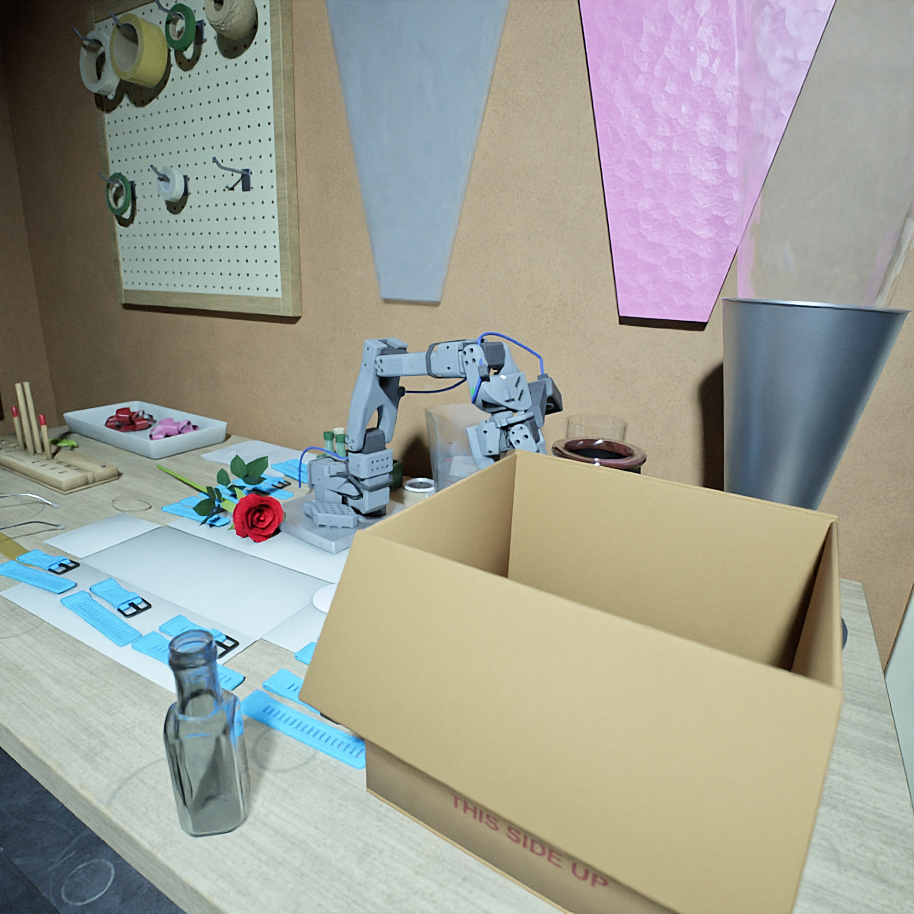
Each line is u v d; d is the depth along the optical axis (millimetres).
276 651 530
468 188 837
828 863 343
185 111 1045
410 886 326
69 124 1269
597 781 231
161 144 1099
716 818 209
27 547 699
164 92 1060
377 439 721
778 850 198
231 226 1059
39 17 1233
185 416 1219
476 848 339
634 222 715
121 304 1335
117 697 462
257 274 1061
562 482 466
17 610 570
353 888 323
